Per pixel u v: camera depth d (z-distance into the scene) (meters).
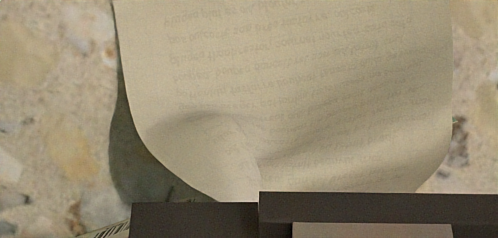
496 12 0.336
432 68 0.318
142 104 0.333
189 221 0.201
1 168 0.348
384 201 0.197
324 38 0.336
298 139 0.323
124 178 0.347
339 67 0.332
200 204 0.204
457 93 0.339
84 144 0.346
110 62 0.342
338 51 0.334
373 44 0.331
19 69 0.344
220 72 0.340
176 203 0.204
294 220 0.194
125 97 0.343
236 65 0.339
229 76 0.339
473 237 0.195
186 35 0.339
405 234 0.192
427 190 0.344
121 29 0.339
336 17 0.336
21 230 0.350
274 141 0.326
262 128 0.329
